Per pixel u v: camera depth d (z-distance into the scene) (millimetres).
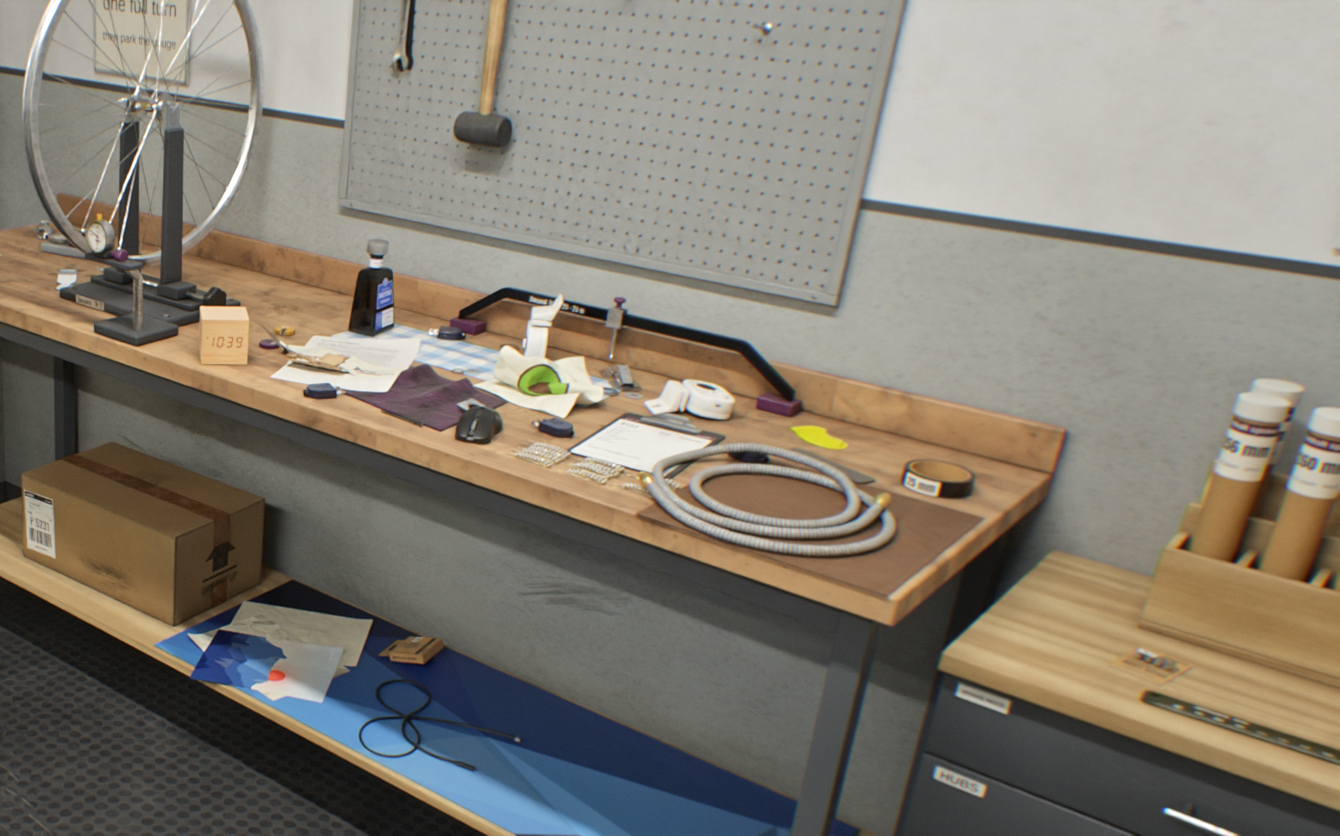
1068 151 2042
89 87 3444
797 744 2575
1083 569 2122
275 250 3124
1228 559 1896
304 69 2964
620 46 2448
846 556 1859
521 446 2207
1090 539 2153
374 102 2841
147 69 3276
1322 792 1628
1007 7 2049
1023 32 2043
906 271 2233
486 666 2958
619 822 2472
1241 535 1918
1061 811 1839
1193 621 1909
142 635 3052
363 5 2799
